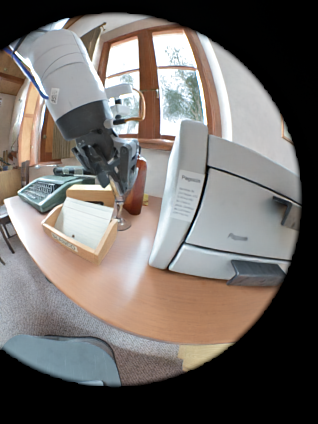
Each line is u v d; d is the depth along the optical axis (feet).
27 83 2.889
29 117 2.798
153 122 1.611
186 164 0.240
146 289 0.315
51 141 2.229
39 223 0.706
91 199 0.962
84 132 0.296
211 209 0.223
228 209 0.188
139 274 0.396
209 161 0.199
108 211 0.600
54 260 0.420
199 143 0.199
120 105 0.373
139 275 0.390
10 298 0.836
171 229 0.317
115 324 0.175
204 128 0.174
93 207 0.638
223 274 0.206
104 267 0.433
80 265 0.426
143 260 0.480
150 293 0.293
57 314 1.027
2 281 1.089
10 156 6.066
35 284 1.536
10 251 2.147
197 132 0.190
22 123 2.673
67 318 1.008
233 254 0.187
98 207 0.628
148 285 0.333
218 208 0.209
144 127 1.734
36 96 2.438
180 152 0.245
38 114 3.304
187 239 0.288
